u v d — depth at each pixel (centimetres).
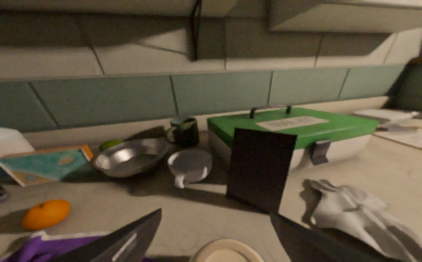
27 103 44.1
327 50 59.2
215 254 11.8
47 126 48.4
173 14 41.0
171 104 54.7
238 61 53.0
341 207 22.6
